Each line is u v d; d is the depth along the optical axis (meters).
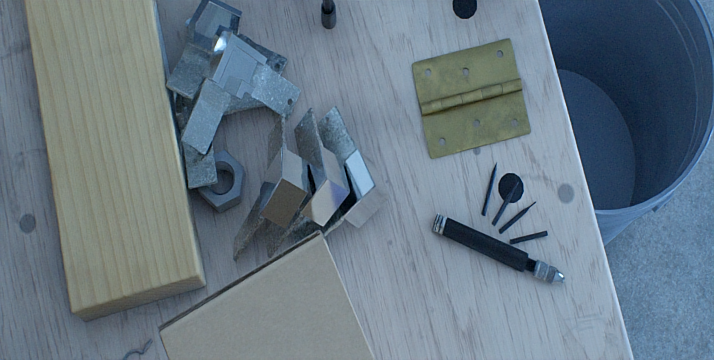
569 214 0.813
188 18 0.845
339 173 0.780
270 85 0.816
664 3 1.482
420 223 0.812
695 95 1.472
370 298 0.801
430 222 0.812
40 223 0.812
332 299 0.576
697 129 1.441
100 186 0.779
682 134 1.513
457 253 0.807
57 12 0.805
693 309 1.706
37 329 0.796
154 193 0.778
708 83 1.424
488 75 0.833
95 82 0.794
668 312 1.705
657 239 1.728
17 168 0.821
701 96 1.448
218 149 0.824
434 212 0.814
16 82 0.834
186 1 0.847
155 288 0.766
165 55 0.824
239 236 0.798
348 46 0.840
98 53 0.799
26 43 0.841
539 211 0.814
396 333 0.796
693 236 1.729
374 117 0.829
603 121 1.763
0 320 0.798
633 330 1.699
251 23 0.844
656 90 1.614
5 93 0.833
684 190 1.744
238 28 0.831
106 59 0.798
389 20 0.844
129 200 0.777
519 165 0.821
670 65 1.544
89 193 0.778
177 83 0.794
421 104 0.824
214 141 0.825
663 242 1.727
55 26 0.803
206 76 0.789
